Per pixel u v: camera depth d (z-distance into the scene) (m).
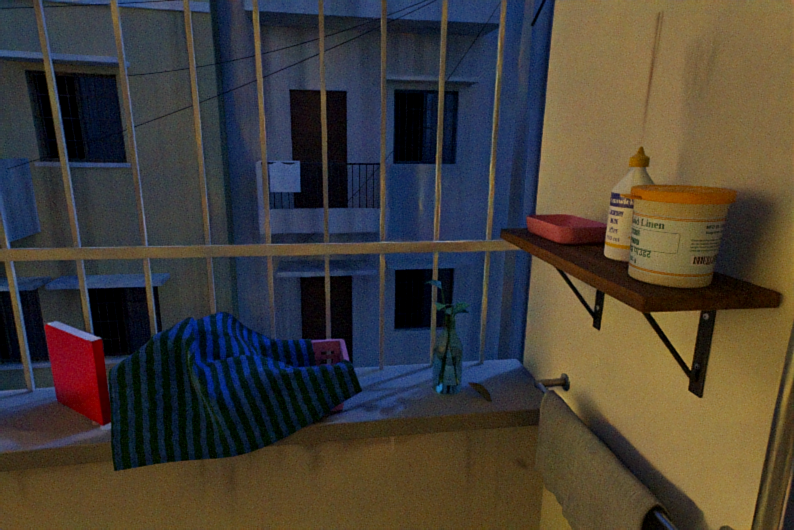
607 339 0.885
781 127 0.556
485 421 1.035
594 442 0.811
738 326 0.615
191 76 0.993
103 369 0.952
